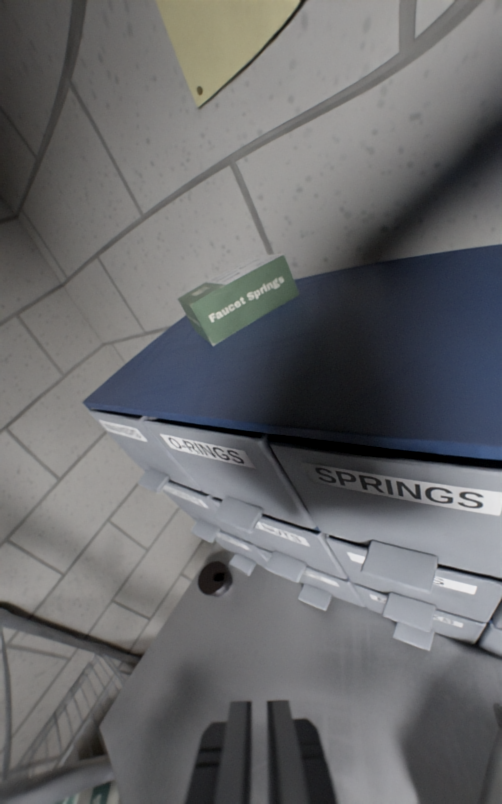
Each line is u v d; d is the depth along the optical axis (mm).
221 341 283
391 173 252
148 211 419
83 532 772
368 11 186
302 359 195
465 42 176
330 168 275
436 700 257
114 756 316
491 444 96
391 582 161
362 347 178
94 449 806
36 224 577
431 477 117
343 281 285
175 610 452
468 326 153
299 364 191
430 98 199
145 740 316
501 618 186
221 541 470
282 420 154
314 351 197
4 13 312
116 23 261
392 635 321
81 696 735
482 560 142
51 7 283
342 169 270
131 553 898
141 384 282
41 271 656
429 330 165
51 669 675
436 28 178
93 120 343
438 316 172
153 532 969
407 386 137
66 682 704
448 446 106
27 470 655
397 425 121
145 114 308
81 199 461
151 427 240
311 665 327
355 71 207
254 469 195
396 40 188
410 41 185
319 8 195
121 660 810
